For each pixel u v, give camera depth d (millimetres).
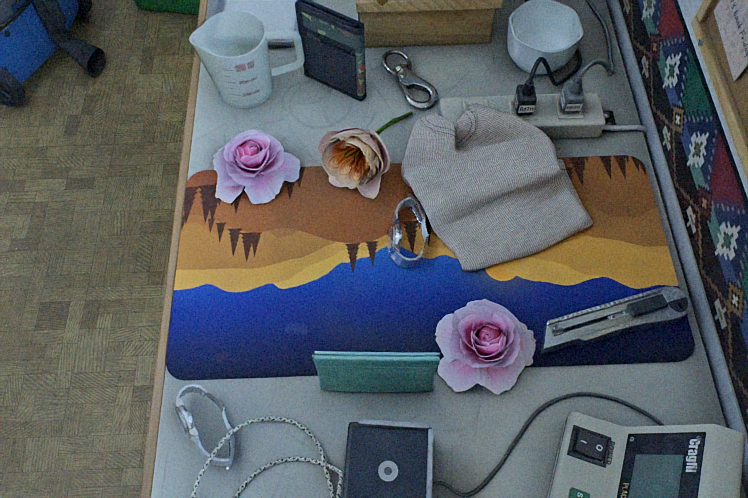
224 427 709
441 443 699
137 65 2133
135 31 2204
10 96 2013
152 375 1650
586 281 782
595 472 645
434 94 910
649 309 735
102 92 2082
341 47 847
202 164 870
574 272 787
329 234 815
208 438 704
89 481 1533
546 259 796
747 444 677
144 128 2013
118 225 1854
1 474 1543
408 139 886
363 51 844
